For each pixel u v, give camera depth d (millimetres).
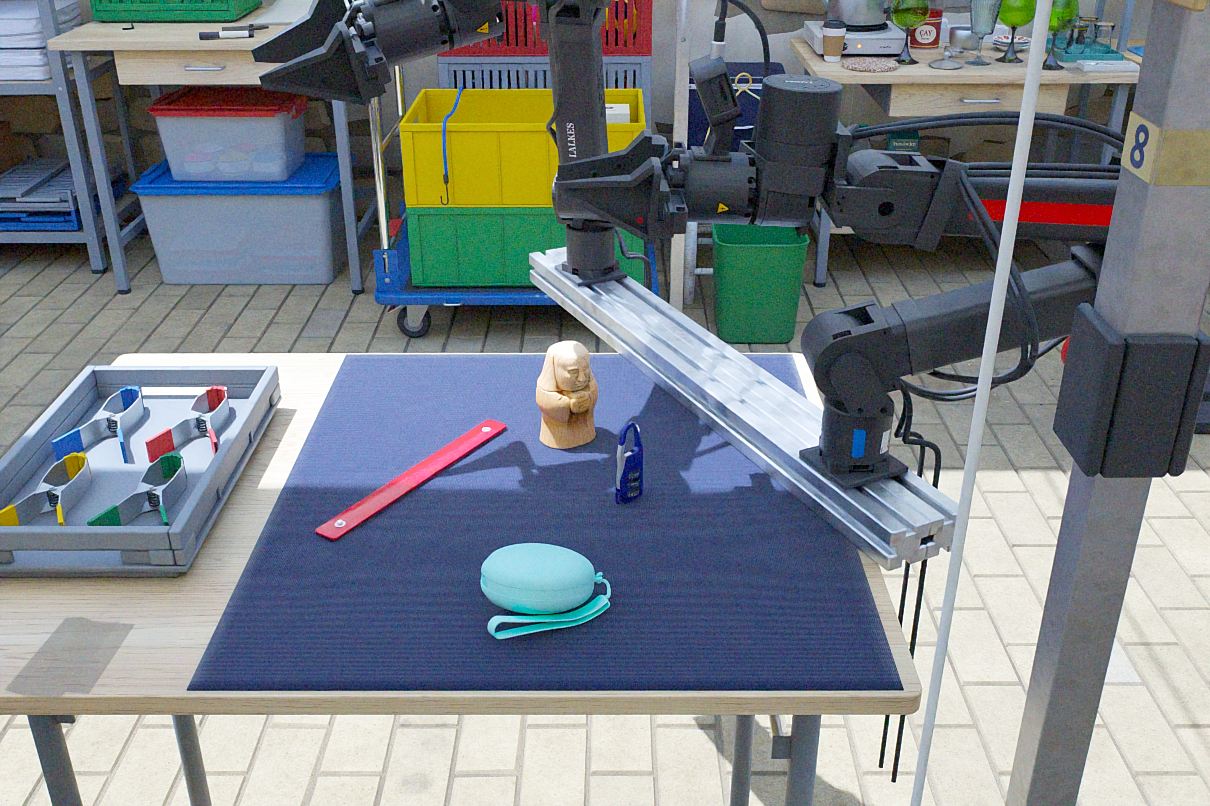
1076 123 845
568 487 1122
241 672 884
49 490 1048
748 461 1165
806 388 1311
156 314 3331
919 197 938
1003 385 2920
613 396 1293
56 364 3038
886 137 3717
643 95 3381
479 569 1002
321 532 1046
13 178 3667
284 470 1153
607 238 1473
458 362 1371
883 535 991
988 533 2328
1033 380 2942
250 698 863
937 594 2149
